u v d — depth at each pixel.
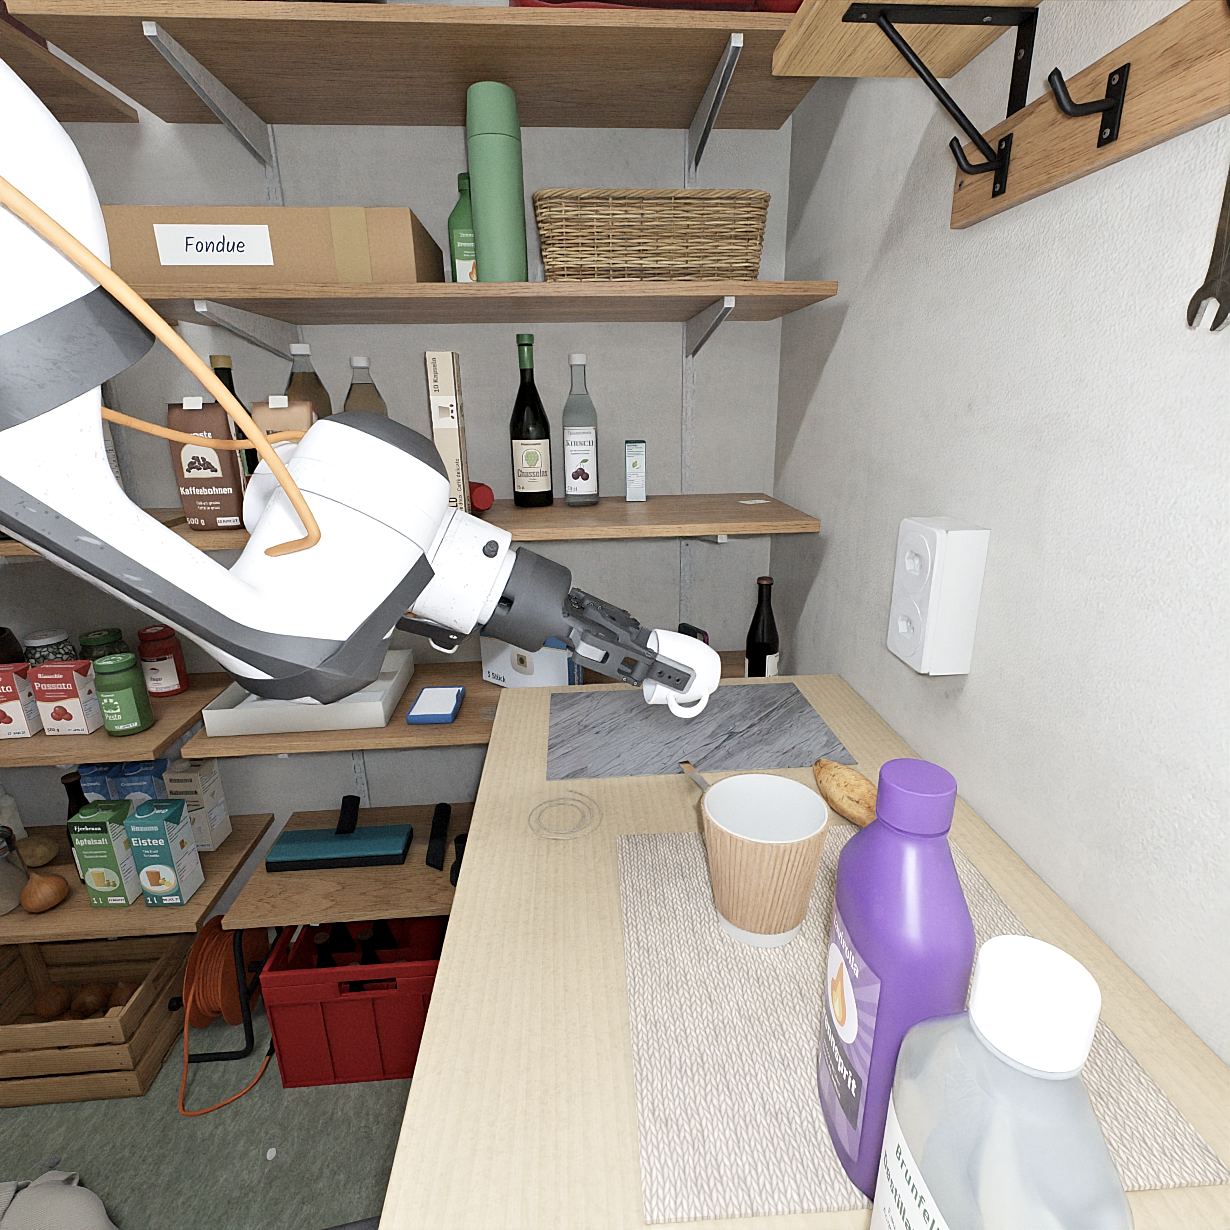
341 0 0.905
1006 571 0.673
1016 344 0.646
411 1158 0.407
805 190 1.184
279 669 0.366
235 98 1.058
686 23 0.883
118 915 1.252
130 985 1.555
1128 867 0.536
